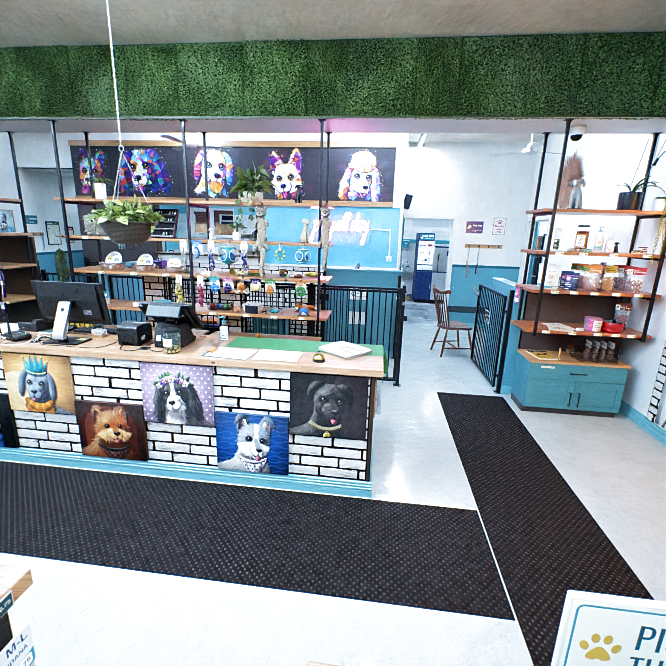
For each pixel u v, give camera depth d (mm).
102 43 3607
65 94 3785
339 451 2667
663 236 3722
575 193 3570
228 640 1749
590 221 5032
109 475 2870
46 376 2776
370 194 6294
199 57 3539
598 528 2488
